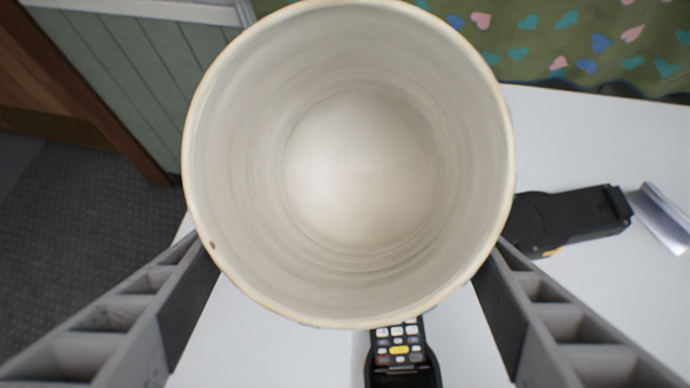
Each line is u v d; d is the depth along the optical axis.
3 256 1.529
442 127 0.148
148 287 0.100
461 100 0.114
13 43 1.197
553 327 0.086
